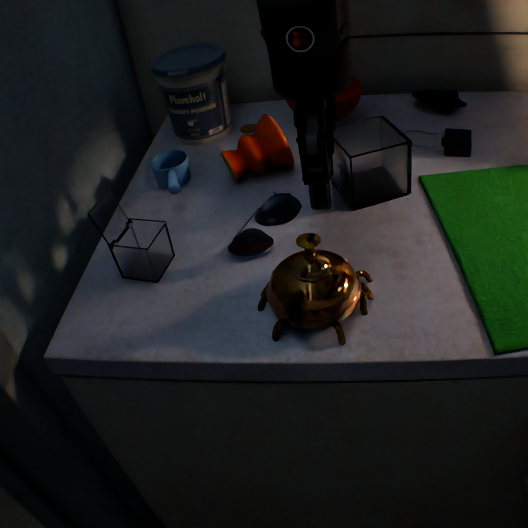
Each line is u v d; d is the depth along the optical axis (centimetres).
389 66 86.8
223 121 83.1
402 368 48.8
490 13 78.3
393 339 50.2
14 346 57.3
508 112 80.2
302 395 53.2
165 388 55.2
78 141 73.3
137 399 57.3
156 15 85.1
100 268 64.3
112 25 83.4
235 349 52.1
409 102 86.2
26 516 132.1
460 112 81.7
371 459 60.6
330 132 51.6
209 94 78.7
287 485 67.2
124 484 82.5
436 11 79.5
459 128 78.0
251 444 60.8
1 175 55.9
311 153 48.8
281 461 62.9
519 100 82.9
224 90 81.0
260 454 62.2
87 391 57.6
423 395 51.4
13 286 57.8
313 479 65.3
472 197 64.4
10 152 57.6
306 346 51.1
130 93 91.2
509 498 65.6
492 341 47.7
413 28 81.9
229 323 54.7
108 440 64.7
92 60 77.0
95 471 72.0
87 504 72.5
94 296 60.6
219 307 56.7
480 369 47.9
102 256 66.0
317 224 64.9
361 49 85.5
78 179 73.4
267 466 64.1
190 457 64.8
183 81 76.0
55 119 67.2
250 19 84.2
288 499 70.1
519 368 47.3
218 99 80.3
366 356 49.2
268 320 54.3
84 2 73.7
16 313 58.1
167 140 87.0
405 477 63.0
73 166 72.0
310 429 57.3
